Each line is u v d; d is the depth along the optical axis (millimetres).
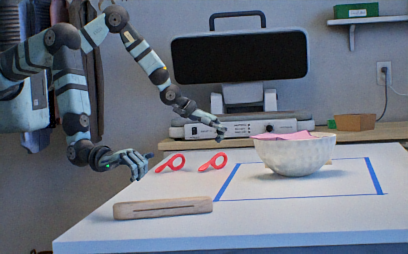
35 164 4921
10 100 2682
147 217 2181
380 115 4731
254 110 4690
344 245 1905
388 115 4728
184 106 3031
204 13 4779
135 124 4854
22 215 4948
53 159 4910
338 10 4516
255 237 1914
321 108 4757
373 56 4713
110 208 2368
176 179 2868
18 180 4936
